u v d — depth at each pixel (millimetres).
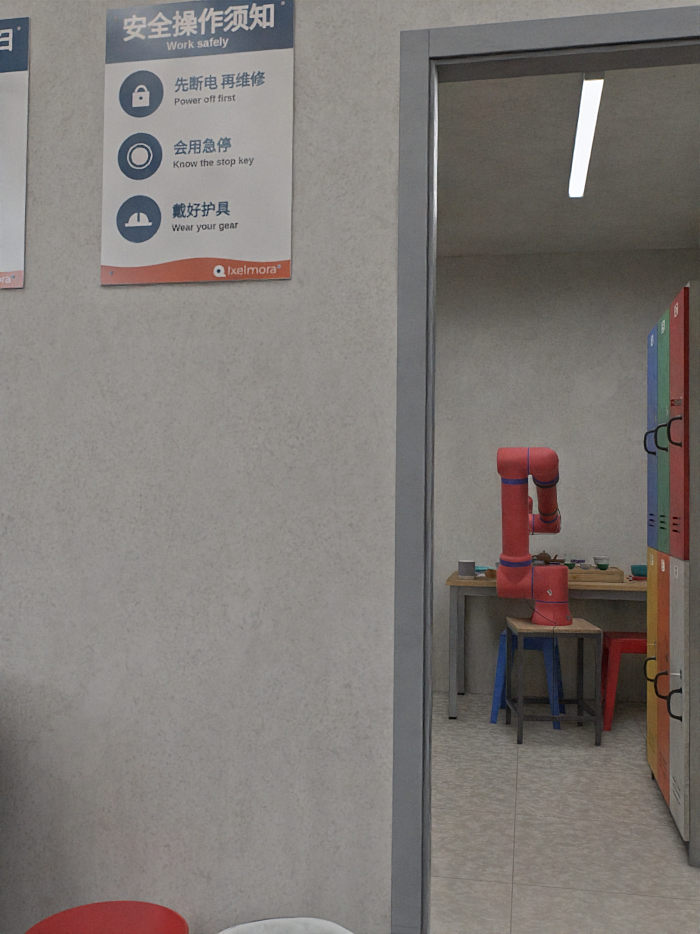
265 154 1855
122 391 1903
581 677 4559
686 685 2852
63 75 1955
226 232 1865
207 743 1841
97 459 1909
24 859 1908
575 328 5253
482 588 4670
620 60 1774
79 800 1890
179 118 1894
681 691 2887
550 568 4342
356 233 1819
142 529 1884
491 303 5350
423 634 1758
